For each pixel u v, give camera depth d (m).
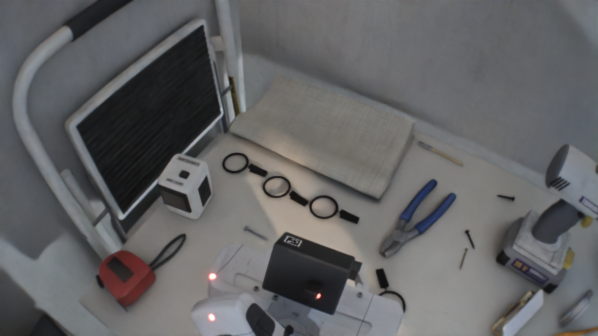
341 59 0.815
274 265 0.341
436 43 0.682
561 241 0.547
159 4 0.637
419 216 0.664
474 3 0.591
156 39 0.672
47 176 0.510
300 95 0.805
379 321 0.388
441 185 0.707
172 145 0.755
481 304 0.565
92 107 0.551
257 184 0.693
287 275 0.340
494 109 0.707
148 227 0.629
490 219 0.664
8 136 0.457
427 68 0.727
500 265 0.607
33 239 0.567
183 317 0.540
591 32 0.493
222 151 0.736
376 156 0.725
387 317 0.393
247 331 0.305
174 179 0.595
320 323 0.375
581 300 0.523
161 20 0.660
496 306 0.562
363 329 0.381
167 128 0.722
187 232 0.628
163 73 0.660
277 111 0.792
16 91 0.416
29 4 0.396
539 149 0.705
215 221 0.644
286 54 0.879
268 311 0.384
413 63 0.735
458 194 0.696
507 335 0.508
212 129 0.973
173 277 0.578
